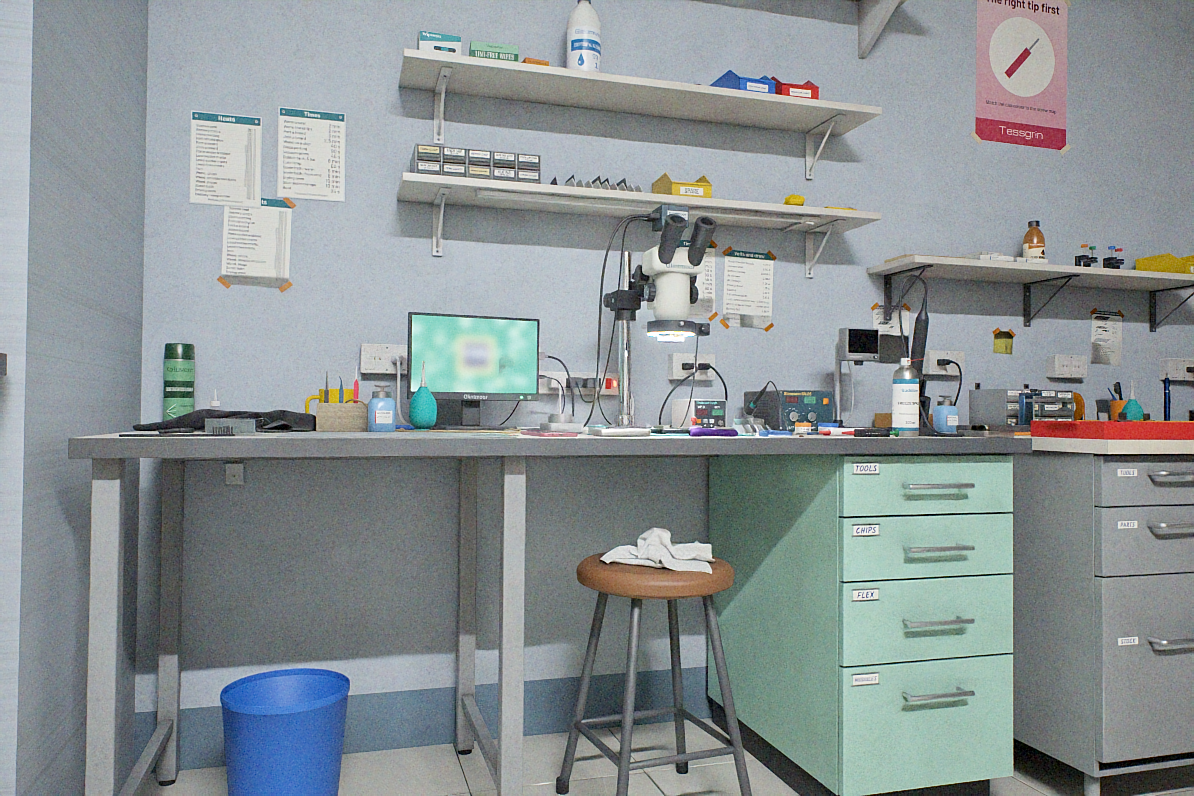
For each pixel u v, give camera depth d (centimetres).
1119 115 278.3
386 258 212.8
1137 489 176.4
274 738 159.5
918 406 182.6
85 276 152.6
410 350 192.7
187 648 198.8
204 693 199.6
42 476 131.9
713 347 237.0
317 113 208.5
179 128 200.1
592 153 228.2
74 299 146.5
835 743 172.8
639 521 230.2
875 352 224.2
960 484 175.0
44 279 131.5
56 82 135.8
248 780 160.4
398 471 212.7
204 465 200.4
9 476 123.3
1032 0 269.2
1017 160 266.7
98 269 160.7
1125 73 279.2
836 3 249.7
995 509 181.6
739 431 183.6
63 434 141.7
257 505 203.5
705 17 238.0
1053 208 270.3
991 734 180.4
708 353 236.6
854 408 249.1
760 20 242.7
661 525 231.9
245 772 160.5
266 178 205.3
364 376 210.8
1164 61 283.9
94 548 136.0
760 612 204.1
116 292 173.9
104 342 165.5
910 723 174.9
